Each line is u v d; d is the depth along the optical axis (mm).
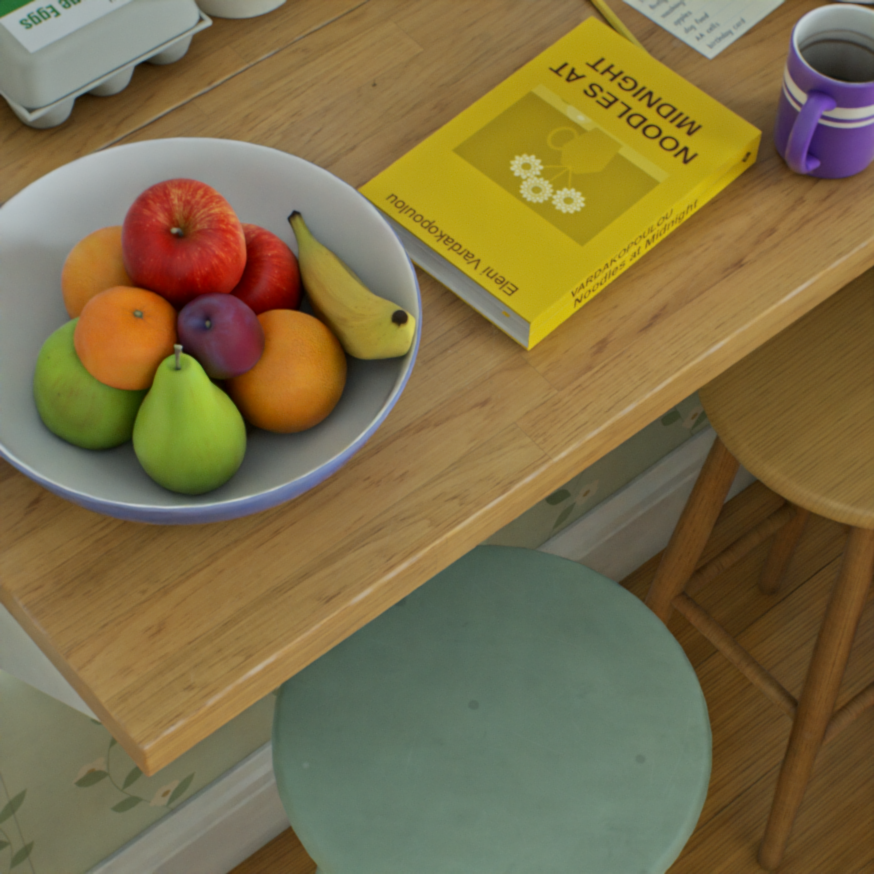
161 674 1235
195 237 1232
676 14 1559
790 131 1456
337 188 1329
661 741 1531
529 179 1424
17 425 1270
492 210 1407
